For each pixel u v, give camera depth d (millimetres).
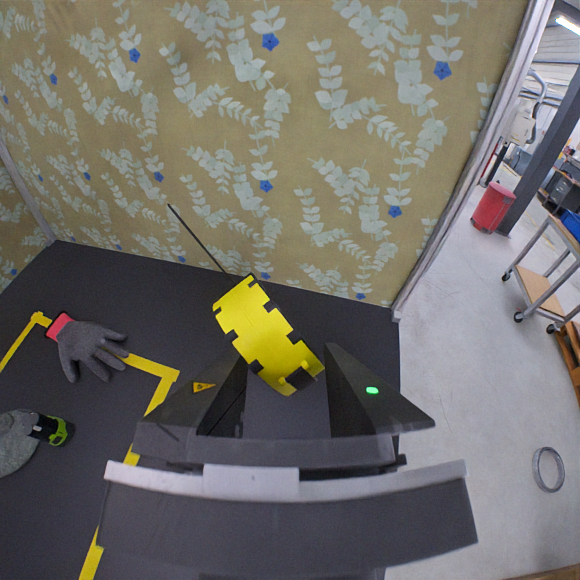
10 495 218
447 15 154
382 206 369
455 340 1564
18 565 154
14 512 203
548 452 1014
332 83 251
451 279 1972
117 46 228
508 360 1467
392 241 414
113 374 395
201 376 98
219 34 219
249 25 208
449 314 1714
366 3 168
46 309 465
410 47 194
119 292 517
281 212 423
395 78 227
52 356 395
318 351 464
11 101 284
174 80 271
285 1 181
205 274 570
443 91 221
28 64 231
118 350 407
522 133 2849
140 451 54
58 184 456
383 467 69
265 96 279
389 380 432
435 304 1768
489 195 2333
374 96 251
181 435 59
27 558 167
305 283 547
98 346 412
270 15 196
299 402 399
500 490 918
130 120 325
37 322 439
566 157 3550
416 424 61
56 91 279
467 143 258
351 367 109
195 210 456
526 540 711
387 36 192
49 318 451
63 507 236
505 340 1582
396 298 513
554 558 602
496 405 1250
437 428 1176
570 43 2624
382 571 230
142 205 469
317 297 548
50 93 280
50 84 267
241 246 505
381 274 477
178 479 51
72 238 612
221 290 542
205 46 232
